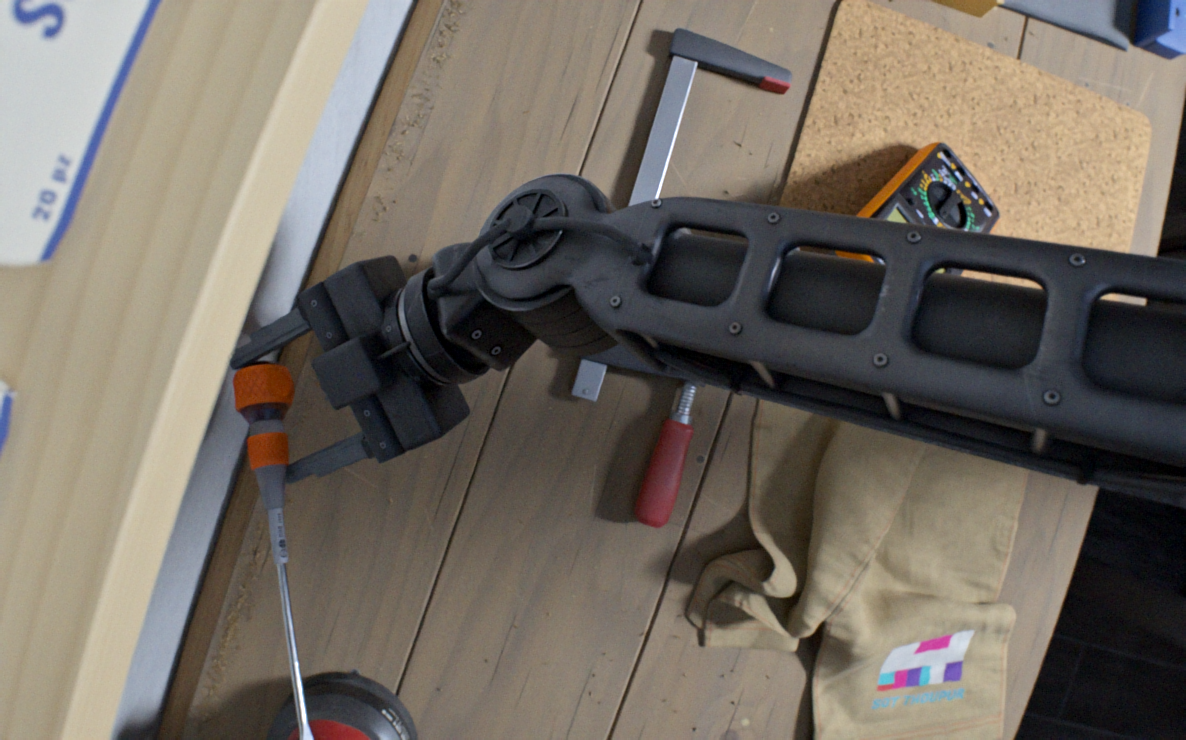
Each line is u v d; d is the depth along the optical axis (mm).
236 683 574
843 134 616
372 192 616
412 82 626
